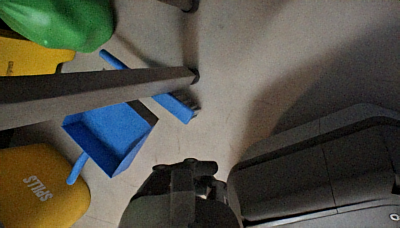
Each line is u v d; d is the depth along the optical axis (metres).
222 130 0.584
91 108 0.317
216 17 0.528
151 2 0.583
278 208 0.297
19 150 0.781
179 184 0.145
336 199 0.265
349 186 0.263
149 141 0.686
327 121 0.388
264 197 0.321
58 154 0.854
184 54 0.579
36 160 0.783
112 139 0.738
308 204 0.279
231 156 0.590
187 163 0.244
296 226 0.286
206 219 0.153
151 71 0.427
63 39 0.538
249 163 0.376
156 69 0.446
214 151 0.607
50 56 0.670
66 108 0.278
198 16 0.543
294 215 0.285
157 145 0.677
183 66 0.542
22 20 0.482
